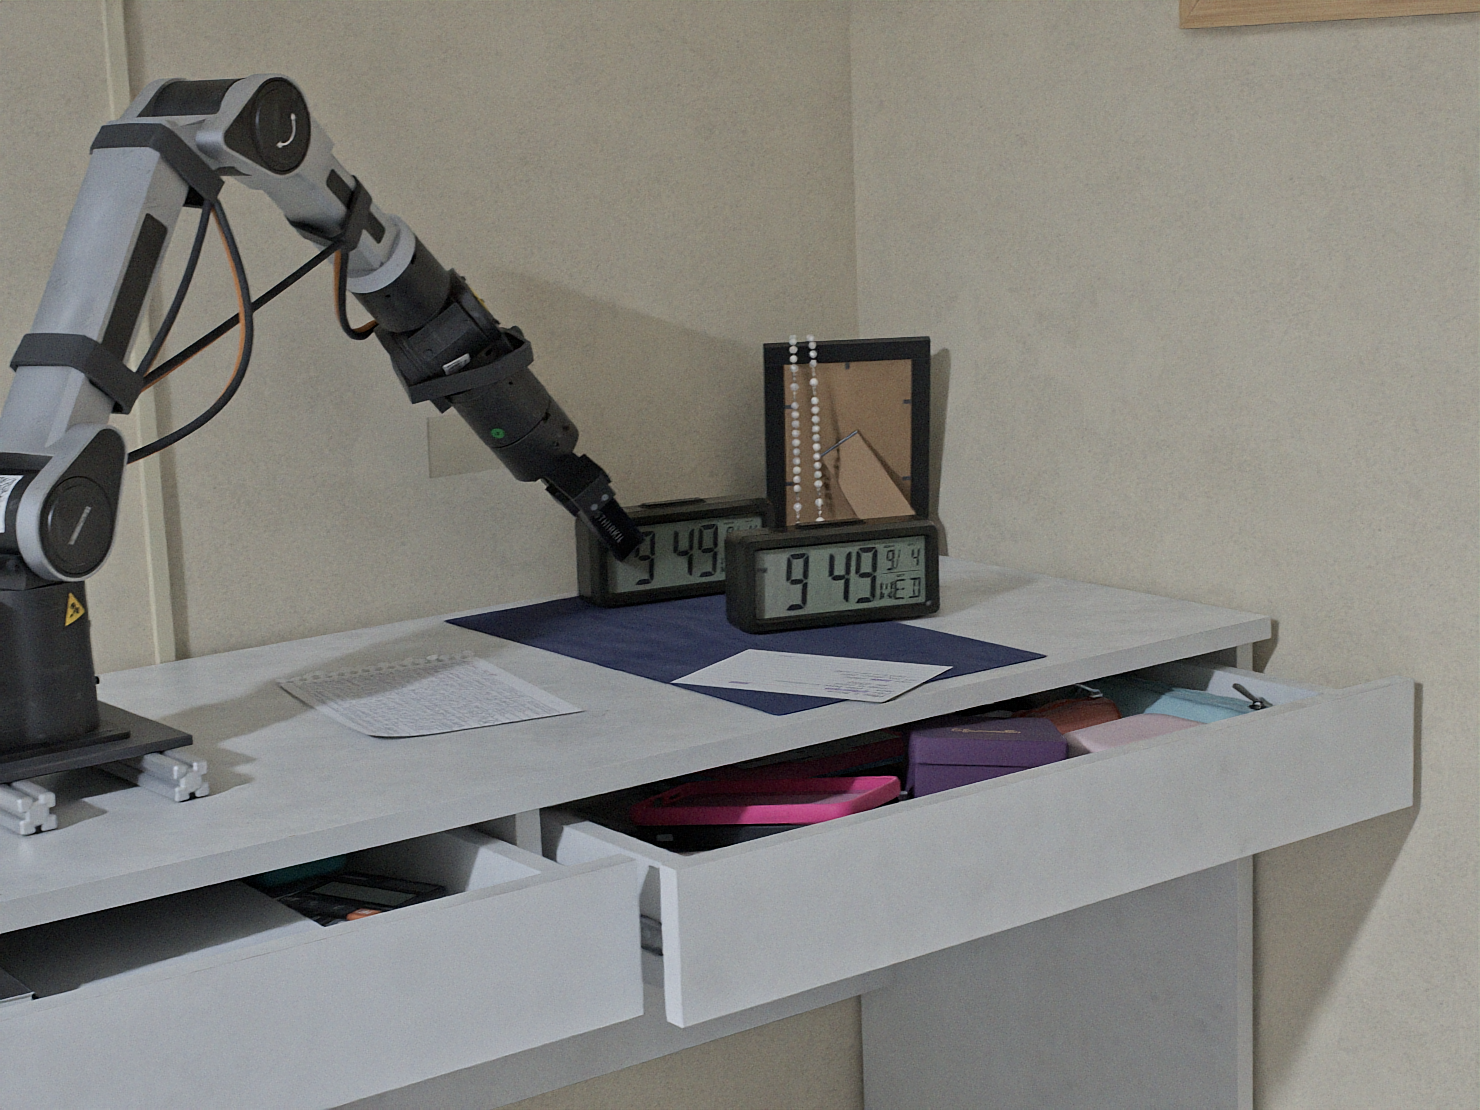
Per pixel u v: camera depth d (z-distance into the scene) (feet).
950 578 6.291
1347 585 5.572
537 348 6.197
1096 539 6.185
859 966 4.545
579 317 6.260
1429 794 5.471
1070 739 5.292
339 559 5.940
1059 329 6.185
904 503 6.476
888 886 4.563
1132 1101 6.233
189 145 4.805
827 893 4.477
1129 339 5.999
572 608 6.080
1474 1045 5.469
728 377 6.560
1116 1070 6.263
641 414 6.409
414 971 4.094
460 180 6.009
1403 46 5.249
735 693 5.150
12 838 4.326
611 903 4.316
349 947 4.015
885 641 5.588
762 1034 6.909
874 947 4.561
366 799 4.484
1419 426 5.354
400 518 6.025
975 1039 6.688
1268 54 5.539
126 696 5.354
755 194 6.539
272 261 5.741
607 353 6.323
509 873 4.474
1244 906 5.867
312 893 4.613
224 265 5.671
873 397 6.469
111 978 4.191
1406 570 5.435
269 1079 3.957
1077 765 4.823
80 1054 3.759
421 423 6.027
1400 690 5.382
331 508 5.910
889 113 6.578
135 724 4.728
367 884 4.652
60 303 4.676
